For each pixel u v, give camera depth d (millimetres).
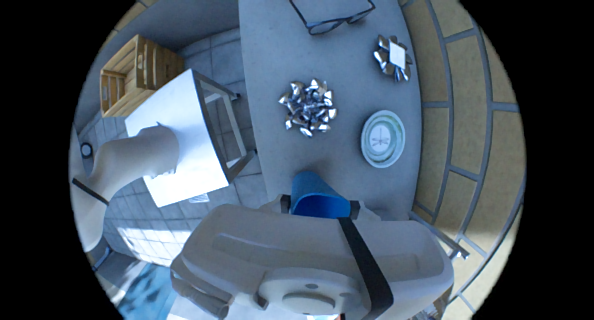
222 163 412
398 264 66
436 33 118
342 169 241
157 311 580
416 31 155
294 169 233
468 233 131
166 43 489
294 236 95
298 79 194
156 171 292
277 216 115
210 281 61
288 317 774
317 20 164
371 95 209
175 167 375
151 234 1011
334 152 231
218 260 69
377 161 227
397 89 208
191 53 645
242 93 780
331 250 82
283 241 90
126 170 179
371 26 170
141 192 873
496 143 82
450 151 176
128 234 994
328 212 192
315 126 195
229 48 679
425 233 81
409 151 246
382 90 207
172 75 567
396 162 249
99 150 123
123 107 395
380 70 196
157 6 214
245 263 71
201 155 378
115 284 576
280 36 170
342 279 54
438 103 180
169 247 1073
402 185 268
